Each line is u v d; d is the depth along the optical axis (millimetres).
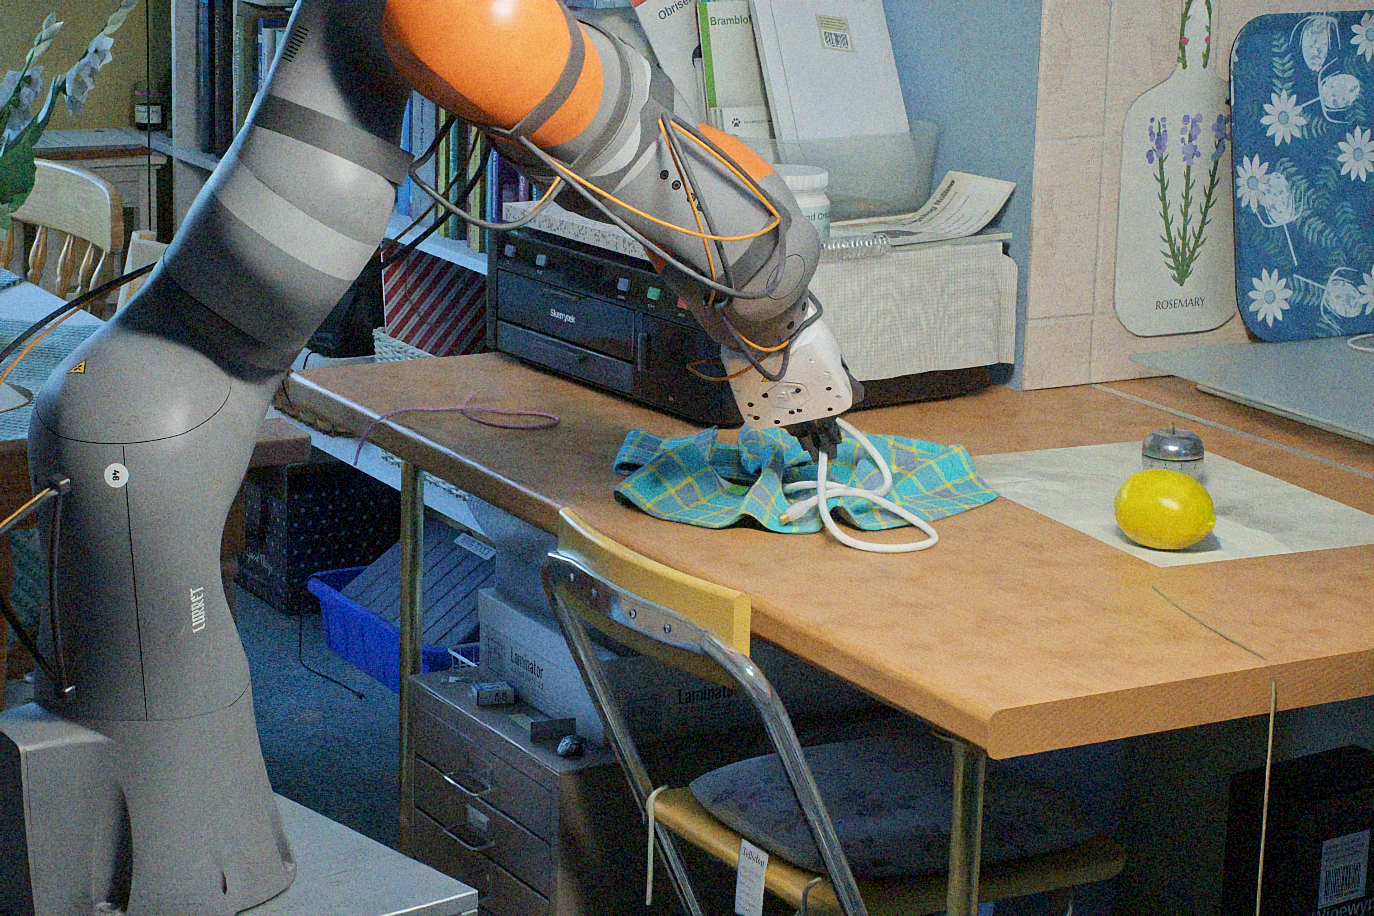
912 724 3505
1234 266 3698
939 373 3509
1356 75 3720
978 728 2505
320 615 5873
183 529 2481
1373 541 3010
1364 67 3725
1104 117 3568
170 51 6258
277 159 2458
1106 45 3548
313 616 5866
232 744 2579
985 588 2823
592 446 3293
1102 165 3581
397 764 5097
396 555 5642
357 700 5403
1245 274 3660
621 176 2593
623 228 2459
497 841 3434
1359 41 3718
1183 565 2913
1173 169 3624
